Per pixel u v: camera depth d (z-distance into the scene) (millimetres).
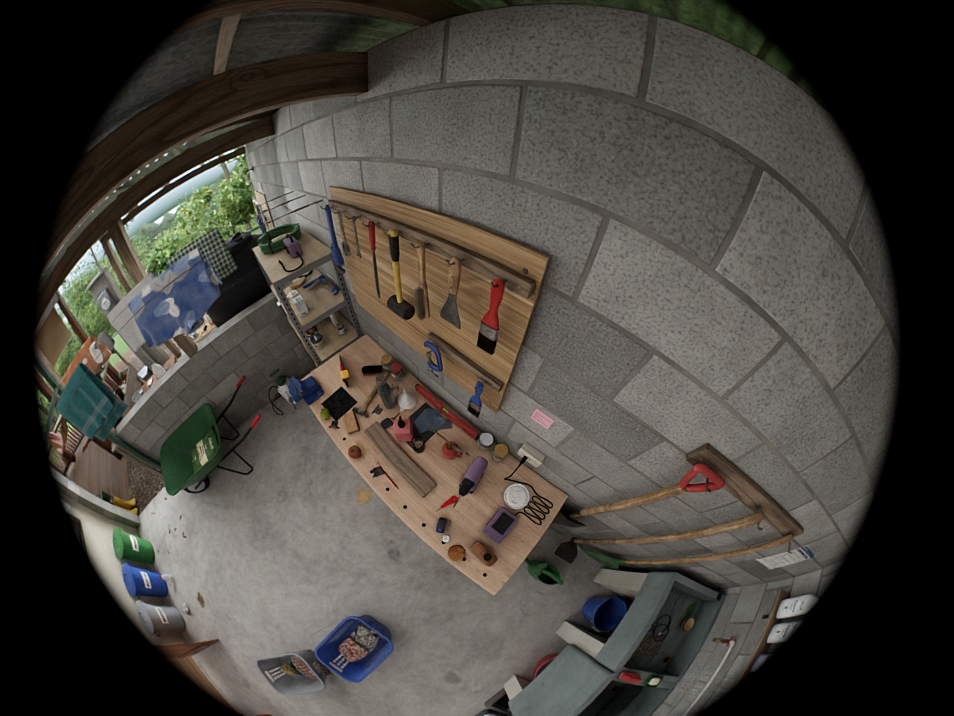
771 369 232
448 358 967
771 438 255
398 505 979
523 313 577
